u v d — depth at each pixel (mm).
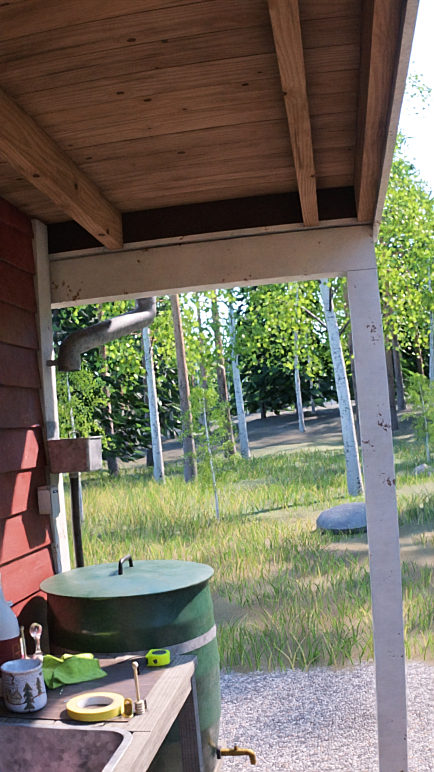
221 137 1893
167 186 2229
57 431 2433
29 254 2345
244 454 26960
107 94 1598
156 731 1355
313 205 2134
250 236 2396
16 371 2179
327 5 1294
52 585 2037
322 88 1644
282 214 2362
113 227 2332
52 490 2234
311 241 2364
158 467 20056
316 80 1603
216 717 2048
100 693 1487
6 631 1539
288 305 14027
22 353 2247
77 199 1986
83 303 2544
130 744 1259
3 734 1357
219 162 2068
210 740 2018
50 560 2311
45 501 2224
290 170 2166
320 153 2045
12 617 1562
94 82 1536
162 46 1413
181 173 2131
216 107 1715
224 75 1556
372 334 2325
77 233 2465
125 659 1783
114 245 2393
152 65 1487
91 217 2105
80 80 1520
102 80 1531
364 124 1615
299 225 2352
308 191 2010
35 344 2337
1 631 1534
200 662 1990
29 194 2180
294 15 1129
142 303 2628
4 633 1536
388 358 34496
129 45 1396
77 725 1361
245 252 2395
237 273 2397
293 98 1438
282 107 1737
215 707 2047
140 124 1776
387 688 2279
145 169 2075
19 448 2158
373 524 2306
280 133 1891
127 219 2440
